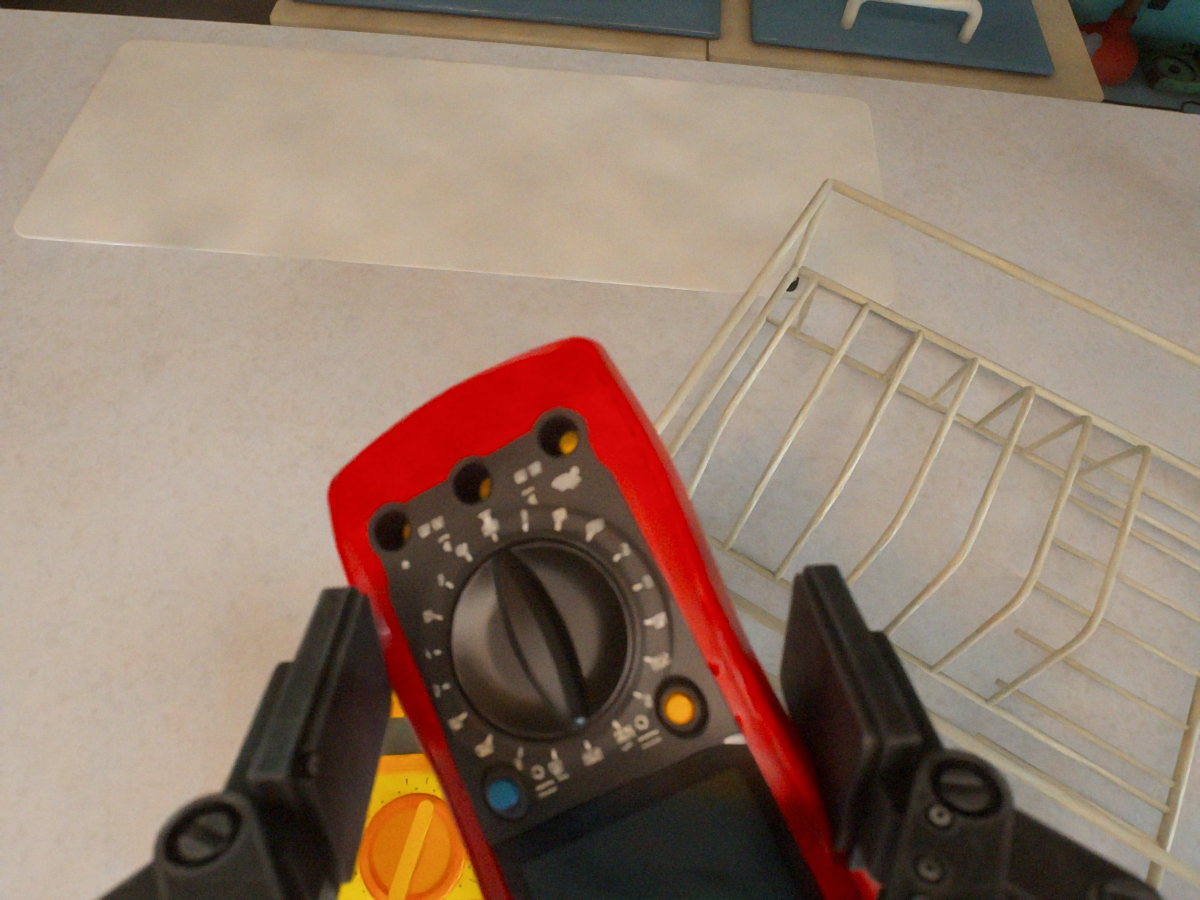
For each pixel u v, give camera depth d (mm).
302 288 451
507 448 141
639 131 528
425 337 439
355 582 146
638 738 127
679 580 130
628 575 131
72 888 303
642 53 658
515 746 131
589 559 132
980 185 525
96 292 441
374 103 527
